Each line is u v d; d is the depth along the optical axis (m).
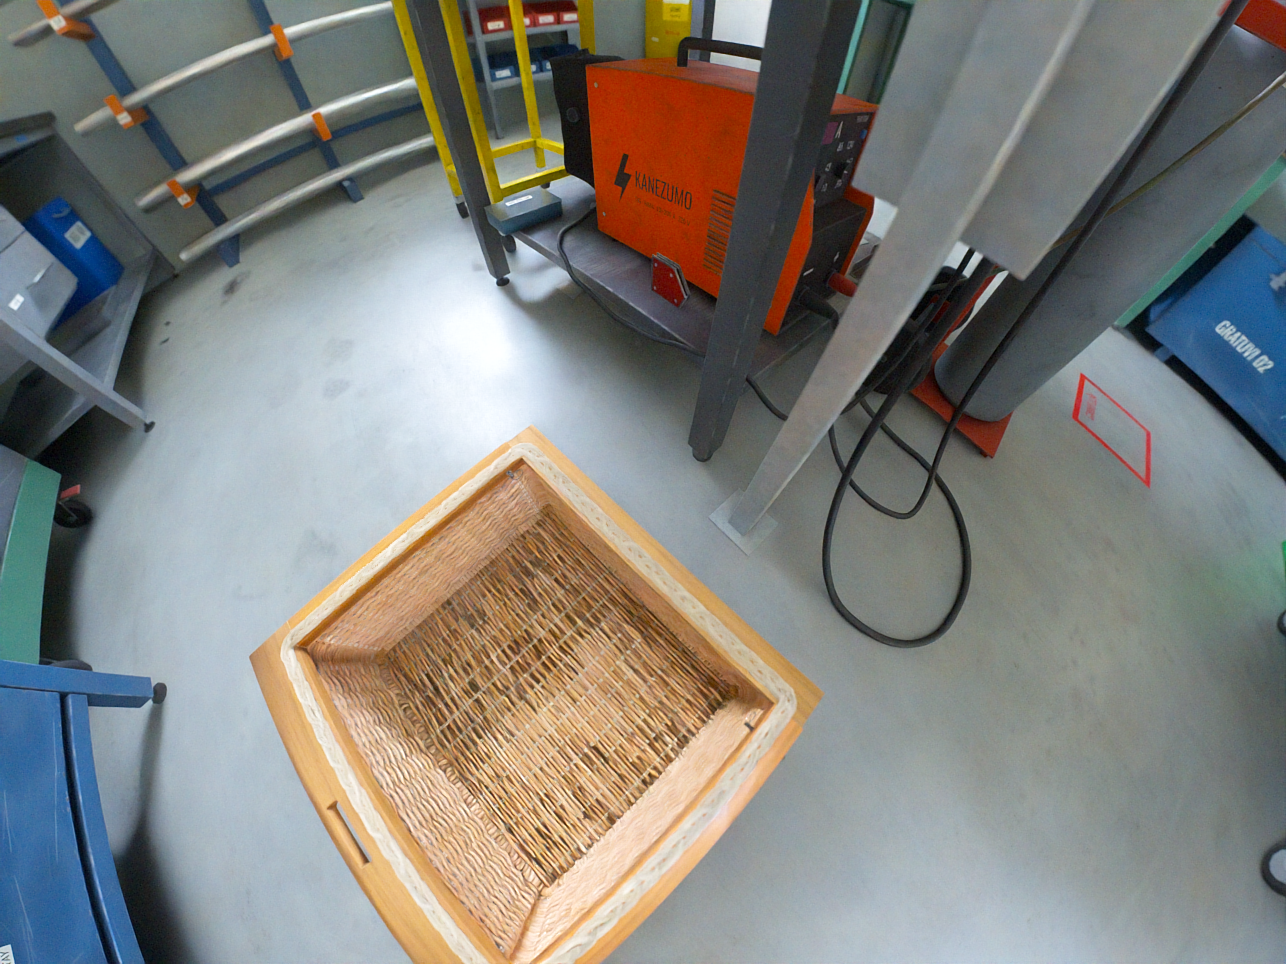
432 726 0.486
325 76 1.208
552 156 1.591
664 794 0.387
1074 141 0.114
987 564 0.605
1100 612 0.543
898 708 0.496
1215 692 0.425
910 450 0.718
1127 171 0.200
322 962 0.303
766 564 0.615
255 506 0.658
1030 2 0.078
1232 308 0.680
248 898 0.329
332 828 0.276
